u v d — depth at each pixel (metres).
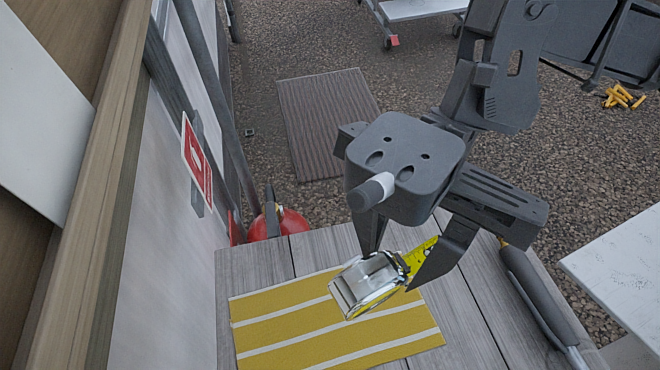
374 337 0.505
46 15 0.254
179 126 0.693
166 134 0.668
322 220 1.676
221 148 1.497
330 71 2.404
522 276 0.521
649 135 1.892
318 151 1.943
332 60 2.483
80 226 0.196
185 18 0.534
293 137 2.021
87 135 0.248
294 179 1.840
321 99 2.215
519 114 0.216
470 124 0.232
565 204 1.657
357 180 0.173
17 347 0.173
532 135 1.939
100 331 0.329
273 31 2.770
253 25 2.845
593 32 0.200
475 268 0.563
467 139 0.222
